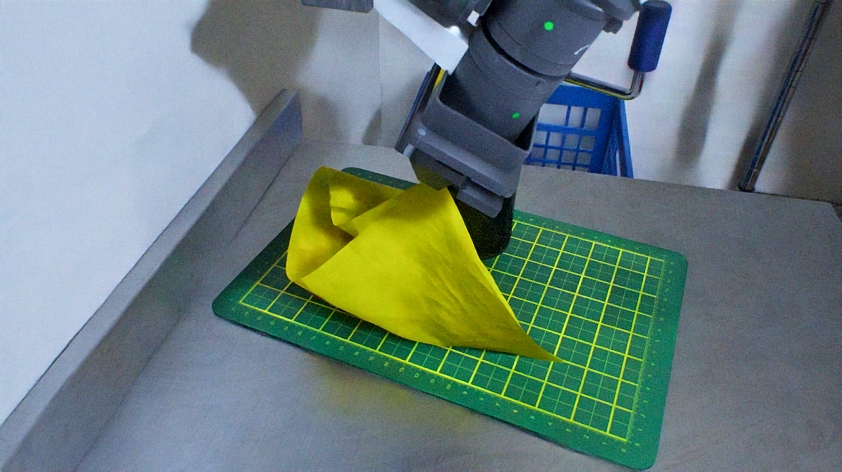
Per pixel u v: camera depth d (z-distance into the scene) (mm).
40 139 367
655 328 510
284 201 639
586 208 640
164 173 500
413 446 426
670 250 591
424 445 427
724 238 607
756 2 946
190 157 535
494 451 424
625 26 1006
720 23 975
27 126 356
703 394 464
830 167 1085
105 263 443
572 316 518
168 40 479
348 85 958
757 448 430
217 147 580
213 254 554
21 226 362
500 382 465
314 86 811
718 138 1092
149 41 456
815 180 1105
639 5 260
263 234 597
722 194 664
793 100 1026
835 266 578
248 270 553
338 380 467
